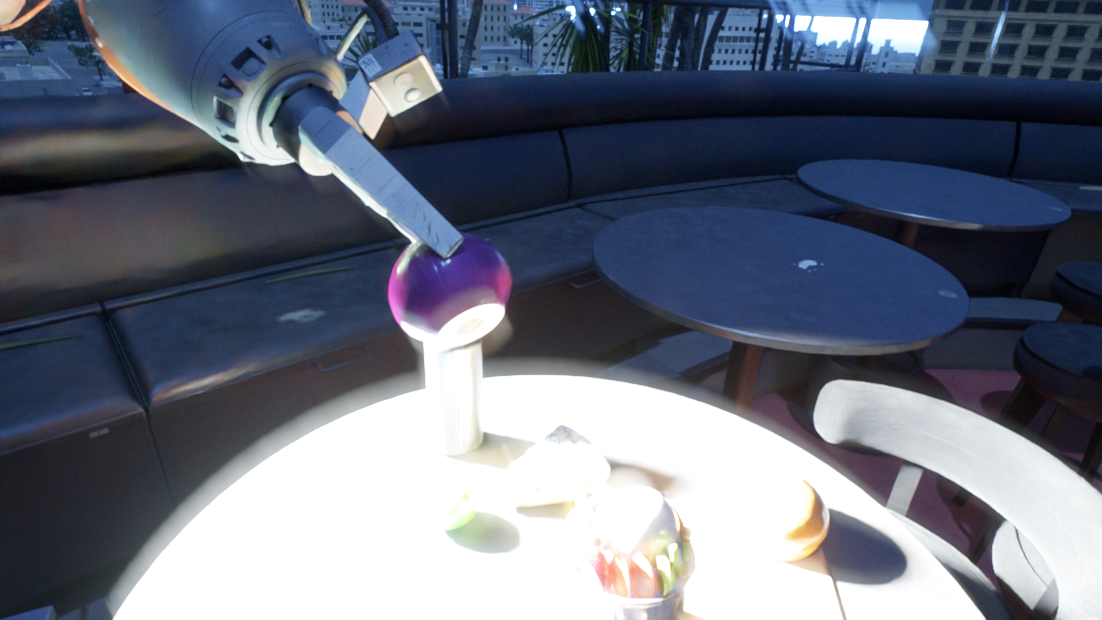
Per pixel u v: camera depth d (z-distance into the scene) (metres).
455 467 0.733
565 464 0.667
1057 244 2.832
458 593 0.576
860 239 1.543
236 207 1.694
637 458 0.760
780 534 0.603
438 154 2.079
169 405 1.233
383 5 2.824
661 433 0.806
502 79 2.210
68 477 1.198
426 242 0.339
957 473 0.944
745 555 0.626
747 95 2.818
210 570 0.590
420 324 0.351
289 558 0.606
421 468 0.729
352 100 0.404
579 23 3.268
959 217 1.749
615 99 2.495
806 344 1.047
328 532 0.636
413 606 0.562
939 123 3.091
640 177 2.665
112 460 1.240
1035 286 2.994
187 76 0.390
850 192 1.954
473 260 0.347
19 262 1.414
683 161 2.758
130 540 1.324
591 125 2.535
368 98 0.402
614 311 2.151
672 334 2.528
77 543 1.255
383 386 1.616
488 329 0.383
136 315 1.471
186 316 1.469
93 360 1.288
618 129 2.580
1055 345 1.608
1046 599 0.851
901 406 0.980
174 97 0.409
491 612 0.560
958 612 0.579
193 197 1.630
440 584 0.584
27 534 1.188
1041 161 3.081
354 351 1.481
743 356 1.479
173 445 1.310
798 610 0.570
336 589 0.575
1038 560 0.972
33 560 1.212
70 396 1.170
